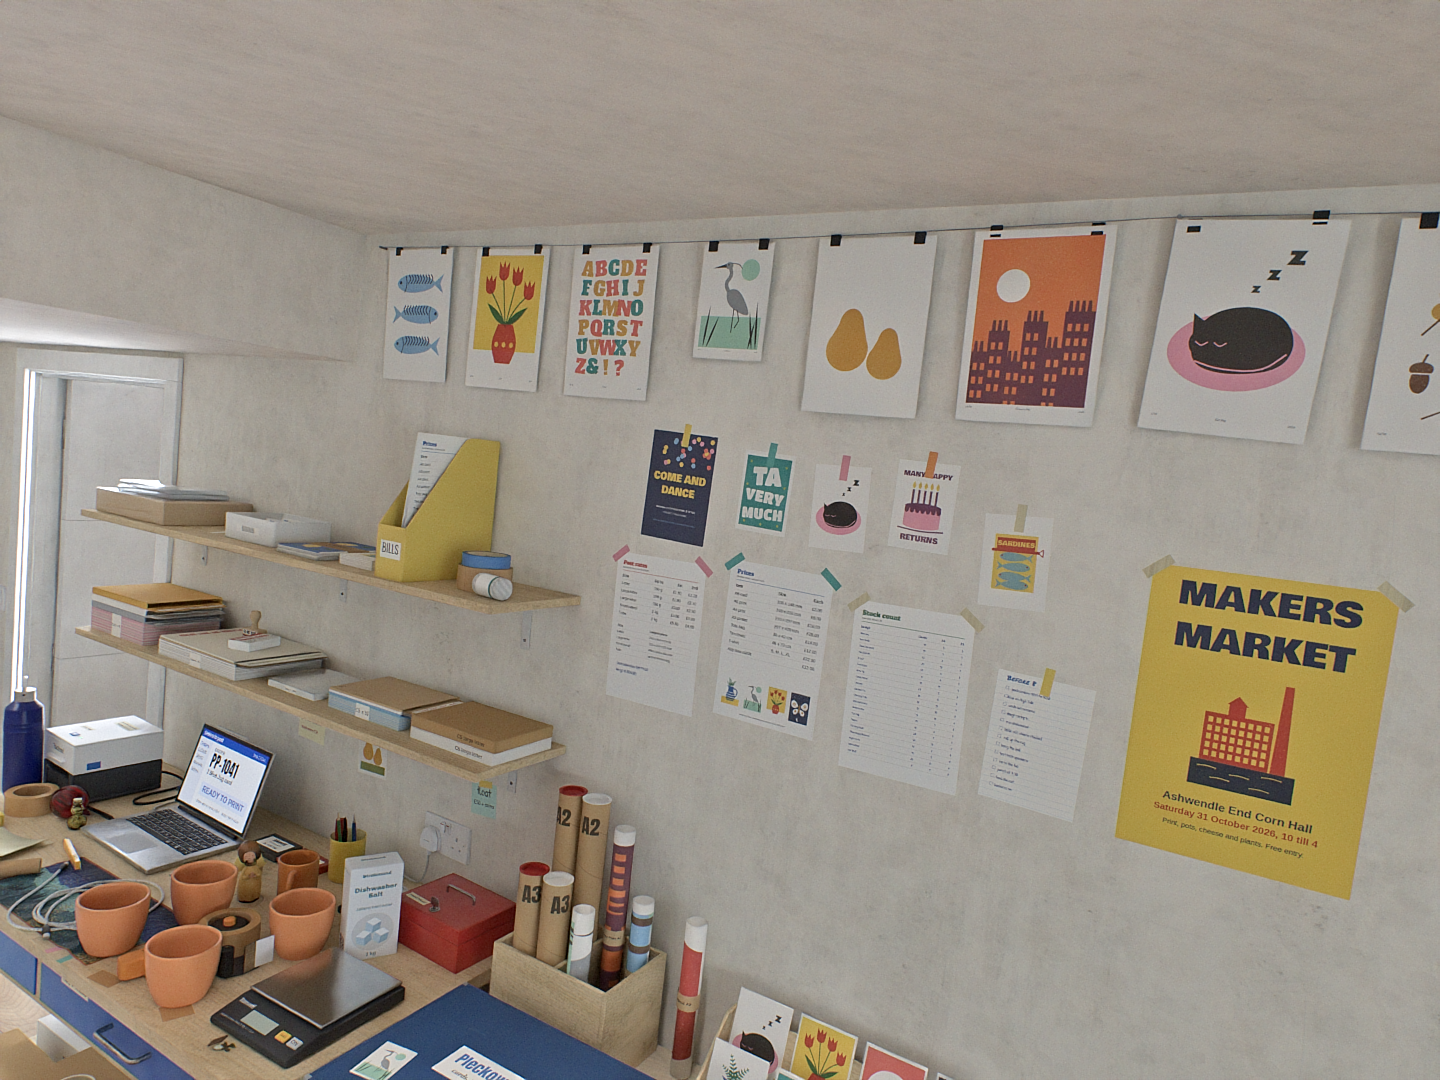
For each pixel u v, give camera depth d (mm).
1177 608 1334
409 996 1697
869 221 1563
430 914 1826
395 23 1049
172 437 2635
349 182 1756
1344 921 1239
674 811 1793
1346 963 1239
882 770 1571
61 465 3213
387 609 2206
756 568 1688
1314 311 1229
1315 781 1252
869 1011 1593
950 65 1000
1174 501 1334
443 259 2060
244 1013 1561
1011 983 1468
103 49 1226
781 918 1677
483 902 1897
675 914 1797
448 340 2082
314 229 2101
